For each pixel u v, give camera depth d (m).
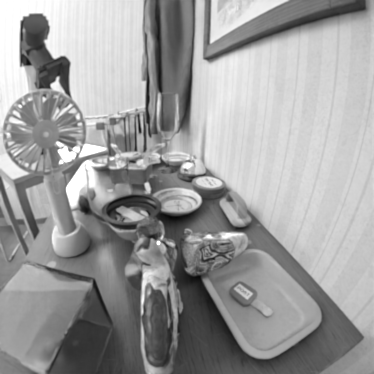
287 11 0.189
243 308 0.189
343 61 0.156
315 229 0.228
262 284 0.218
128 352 0.145
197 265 0.193
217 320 0.181
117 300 0.198
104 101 1.340
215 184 0.438
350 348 0.129
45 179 0.218
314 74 0.200
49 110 0.195
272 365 0.132
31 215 0.523
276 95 0.278
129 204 0.305
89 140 1.023
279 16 0.205
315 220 0.228
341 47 0.153
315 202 0.227
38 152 0.200
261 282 0.221
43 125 0.185
